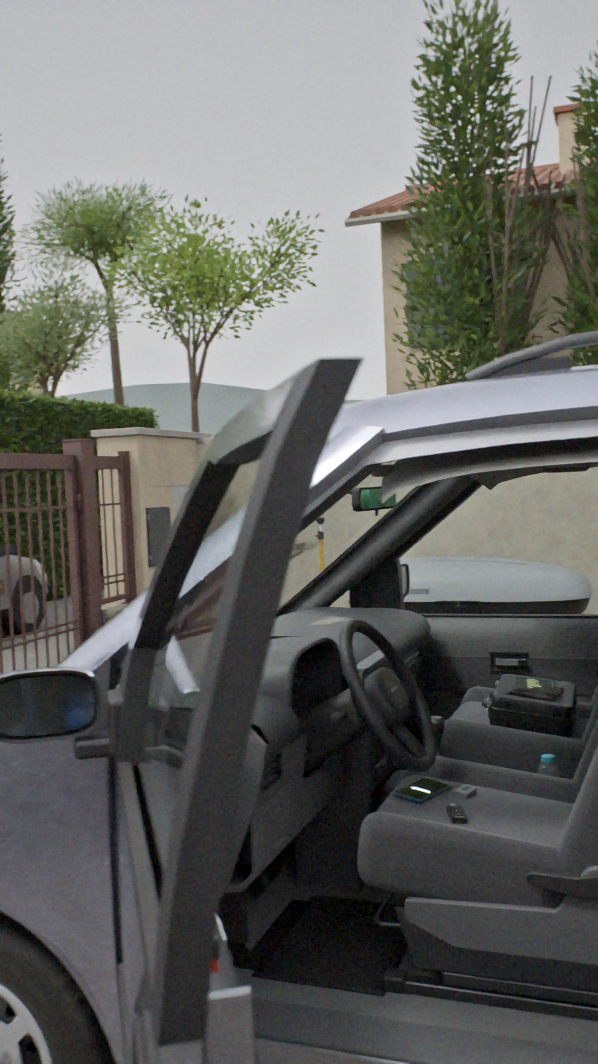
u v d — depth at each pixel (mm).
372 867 1960
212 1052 927
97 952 1884
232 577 886
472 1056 1740
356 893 2499
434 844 1913
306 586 3507
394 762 2638
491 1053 1743
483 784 2288
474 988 1952
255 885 2243
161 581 1564
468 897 1895
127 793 1542
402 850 1936
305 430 858
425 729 2267
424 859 1921
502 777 2295
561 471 2956
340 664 2413
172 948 848
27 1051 2039
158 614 1647
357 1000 1981
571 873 1823
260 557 853
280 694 2075
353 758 2488
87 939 1889
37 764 1915
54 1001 1968
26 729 1721
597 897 1780
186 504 1421
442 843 1909
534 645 3255
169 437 7172
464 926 1887
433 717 2560
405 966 2111
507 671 3281
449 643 3356
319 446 861
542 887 1814
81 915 1889
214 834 852
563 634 3225
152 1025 908
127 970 1383
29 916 1933
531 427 1748
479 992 1944
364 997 1991
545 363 1852
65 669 1727
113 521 6576
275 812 2018
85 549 6136
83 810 1878
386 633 2938
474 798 2179
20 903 1938
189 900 850
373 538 3369
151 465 6899
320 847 2535
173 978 849
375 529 3371
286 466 855
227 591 894
